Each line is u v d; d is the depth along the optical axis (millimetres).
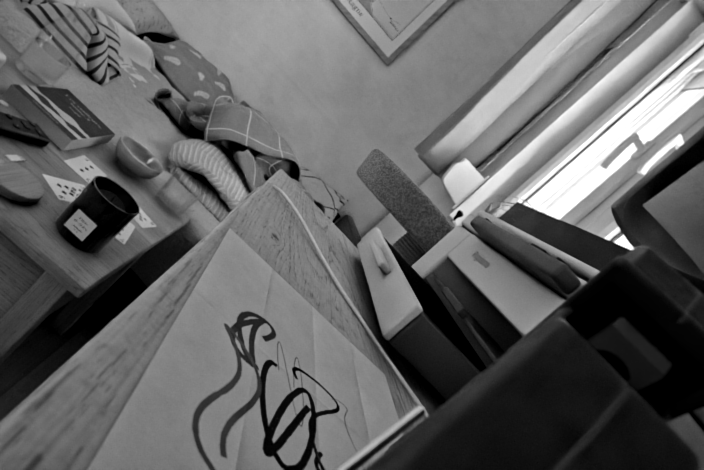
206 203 1265
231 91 2438
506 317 373
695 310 81
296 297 257
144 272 1190
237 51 2485
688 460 58
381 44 2493
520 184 1904
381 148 2636
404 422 77
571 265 369
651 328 86
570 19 1837
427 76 2547
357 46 2498
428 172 2677
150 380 115
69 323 1153
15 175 670
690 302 82
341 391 210
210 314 164
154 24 2141
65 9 1175
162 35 2392
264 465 126
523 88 1920
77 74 1187
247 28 2459
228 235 241
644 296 79
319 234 468
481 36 2504
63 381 95
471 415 55
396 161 2656
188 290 166
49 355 1089
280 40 2479
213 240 222
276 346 189
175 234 1155
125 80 1555
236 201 1298
